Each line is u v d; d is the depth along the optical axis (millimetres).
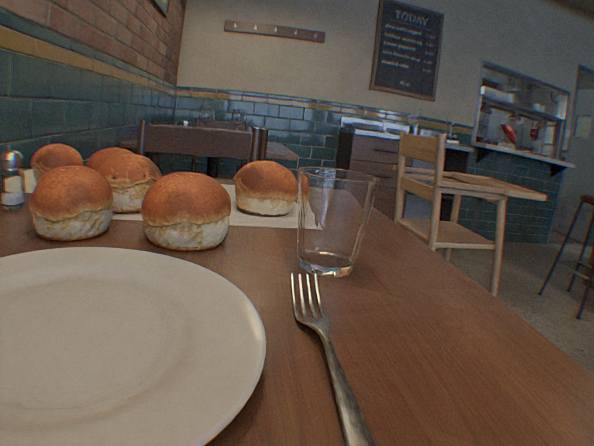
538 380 208
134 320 220
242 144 1120
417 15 2797
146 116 1916
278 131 2927
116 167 454
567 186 4258
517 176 3388
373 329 268
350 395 184
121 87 1418
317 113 2933
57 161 544
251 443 153
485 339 262
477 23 2889
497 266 1273
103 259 284
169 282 267
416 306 311
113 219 448
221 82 2749
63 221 342
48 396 140
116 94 1369
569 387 199
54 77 825
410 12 2782
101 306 229
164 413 141
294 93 2860
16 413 125
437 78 2968
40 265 254
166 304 247
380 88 2926
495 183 1468
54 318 203
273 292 311
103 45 1131
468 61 2983
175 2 2145
